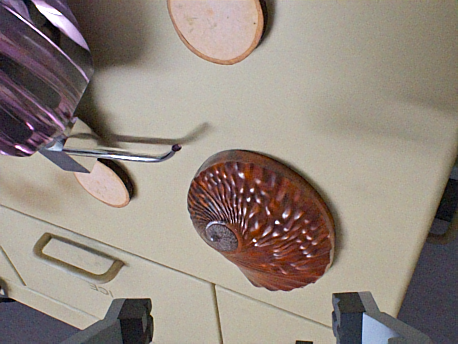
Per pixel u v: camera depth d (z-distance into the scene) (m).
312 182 0.258
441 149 0.210
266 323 0.387
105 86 0.276
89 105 0.294
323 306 0.335
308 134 0.236
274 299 0.357
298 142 0.243
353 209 0.258
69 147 0.285
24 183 0.401
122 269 0.436
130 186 0.330
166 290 0.427
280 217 0.259
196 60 0.235
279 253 0.272
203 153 0.279
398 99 0.203
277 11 0.199
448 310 0.736
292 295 0.342
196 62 0.236
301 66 0.212
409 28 0.181
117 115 0.289
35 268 0.531
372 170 0.235
